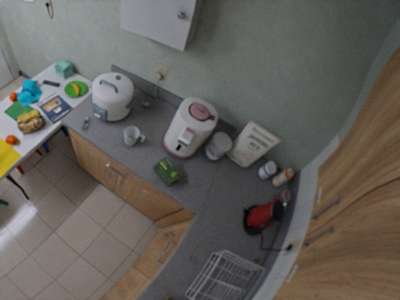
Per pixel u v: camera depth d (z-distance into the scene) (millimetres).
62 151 2067
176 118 857
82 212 1610
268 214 505
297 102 553
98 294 1084
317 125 468
